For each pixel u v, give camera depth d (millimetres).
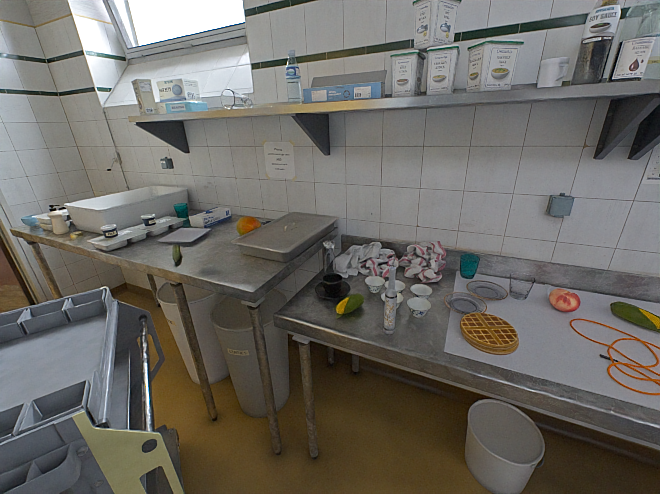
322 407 1753
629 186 1091
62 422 620
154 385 1945
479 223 1365
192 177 2082
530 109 1134
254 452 1524
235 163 1866
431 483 1367
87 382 712
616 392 777
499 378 826
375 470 1426
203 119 1784
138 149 2225
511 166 1229
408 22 1201
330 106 1126
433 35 942
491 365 879
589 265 1237
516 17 1056
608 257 1198
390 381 1912
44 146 2372
